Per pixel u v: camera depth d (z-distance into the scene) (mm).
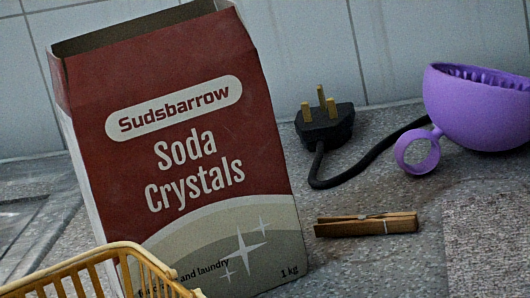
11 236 899
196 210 673
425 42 961
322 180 857
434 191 794
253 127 674
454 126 802
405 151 875
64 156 1033
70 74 629
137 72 640
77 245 843
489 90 779
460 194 780
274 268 705
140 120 645
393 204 789
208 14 653
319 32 973
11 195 978
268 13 974
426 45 962
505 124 786
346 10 962
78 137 635
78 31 1011
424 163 833
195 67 650
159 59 644
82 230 868
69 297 763
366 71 980
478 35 951
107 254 628
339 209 801
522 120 787
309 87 995
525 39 946
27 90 1043
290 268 710
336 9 963
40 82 1038
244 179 680
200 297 544
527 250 664
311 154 913
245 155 676
